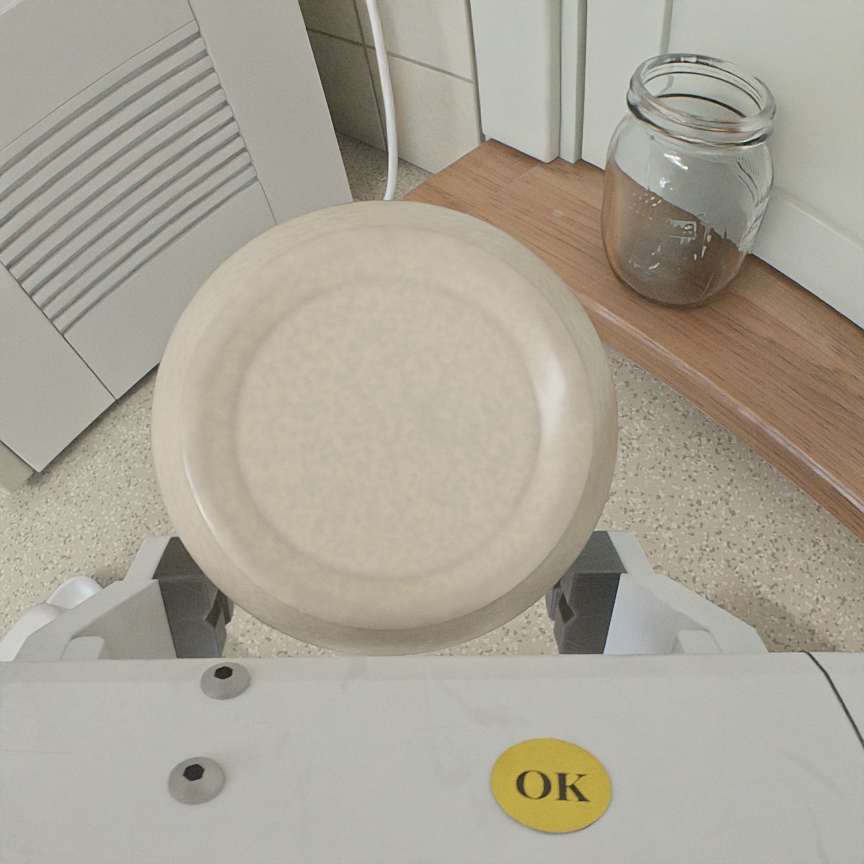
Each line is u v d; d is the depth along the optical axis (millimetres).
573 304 98
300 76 373
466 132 440
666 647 111
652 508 409
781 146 287
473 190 412
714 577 392
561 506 100
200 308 96
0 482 461
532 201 398
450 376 97
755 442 352
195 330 95
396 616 105
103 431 497
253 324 93
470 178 416
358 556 105
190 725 78
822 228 303
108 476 484
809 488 342
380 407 99
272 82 364
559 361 94
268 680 83
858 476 317
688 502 406
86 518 478
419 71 414
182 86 333
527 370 97
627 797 69
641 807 68
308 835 67
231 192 416
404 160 525
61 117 299
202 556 110
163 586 119
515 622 406
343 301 94
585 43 316
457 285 92
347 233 88
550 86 345
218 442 99
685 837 65
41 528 484
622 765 72
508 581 104
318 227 91
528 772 71
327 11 411
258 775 73
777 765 71
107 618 110
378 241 89
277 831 67
